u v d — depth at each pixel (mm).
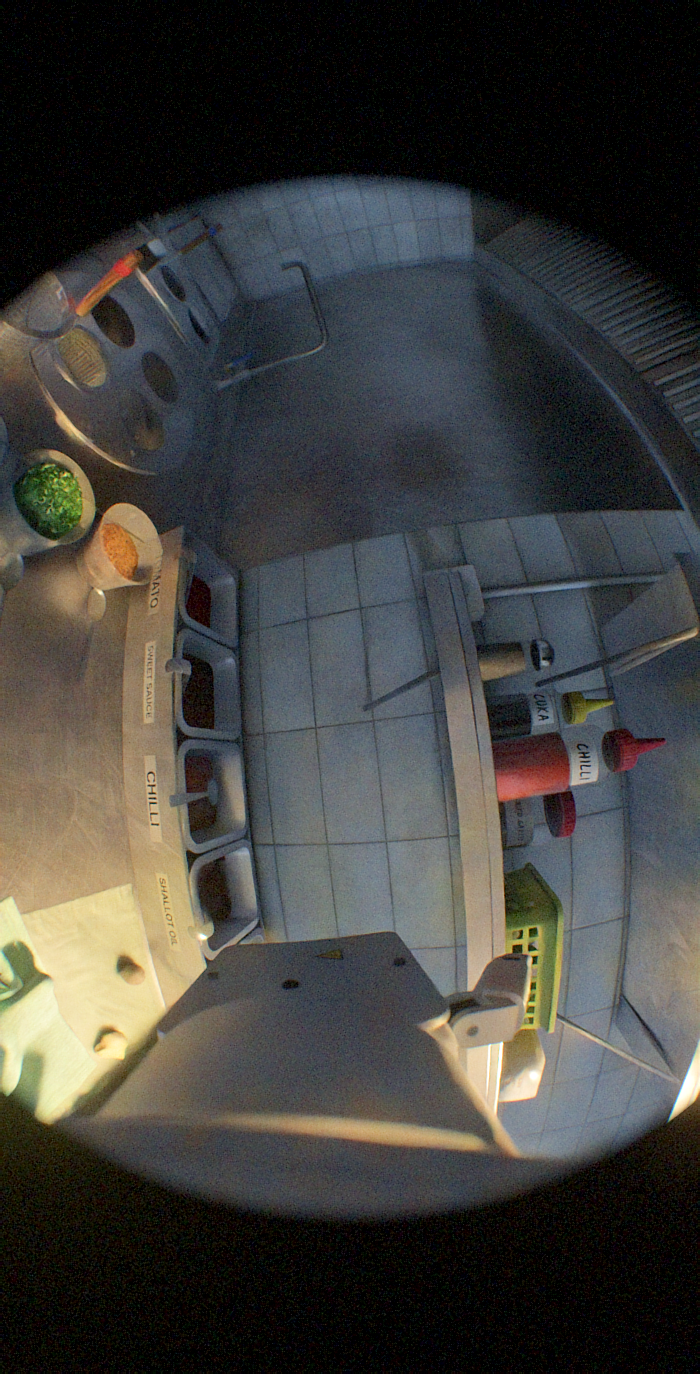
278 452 714
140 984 349
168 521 587
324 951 119
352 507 637
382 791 549
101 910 338
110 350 355
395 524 610
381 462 641
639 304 368
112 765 421
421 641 570
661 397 426
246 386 811
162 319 476
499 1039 68
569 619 516
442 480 603
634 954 371
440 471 607
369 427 666
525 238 519
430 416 635
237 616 632
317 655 609
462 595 299
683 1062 174
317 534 645
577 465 541
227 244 635
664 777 349
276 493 689
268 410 758
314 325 818
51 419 293
